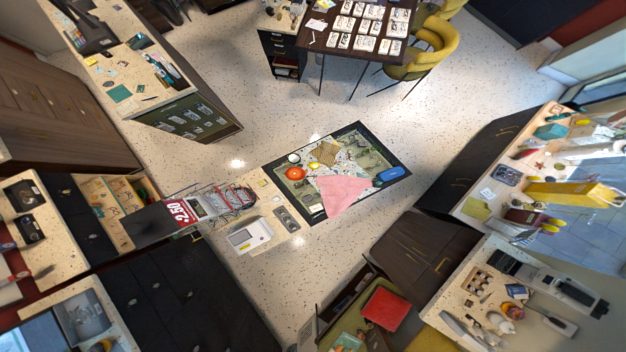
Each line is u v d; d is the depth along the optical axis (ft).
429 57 4.187
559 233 5.689
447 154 6.206
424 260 3.629
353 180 3.141
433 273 3.261
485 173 4.321
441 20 4.335
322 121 6.470
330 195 3.127
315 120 6.479
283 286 5.446
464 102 6.579
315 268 5.536
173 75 3.284
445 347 2.953
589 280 2.520
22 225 3.191
